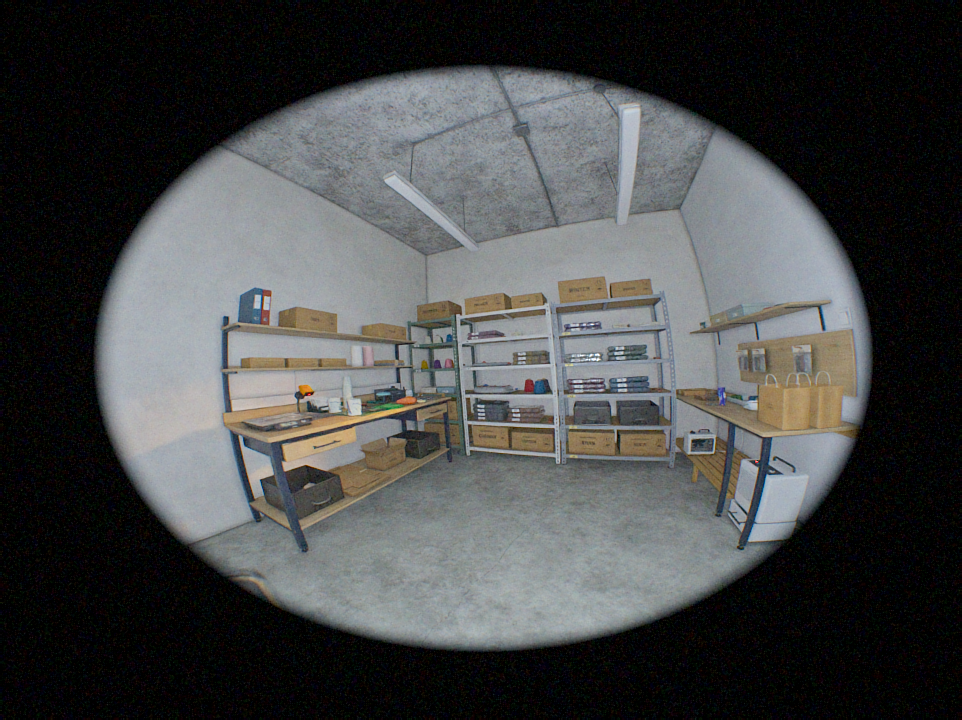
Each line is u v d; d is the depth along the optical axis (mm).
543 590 801
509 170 1794
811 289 907
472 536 1256
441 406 2421
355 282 2338
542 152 1567
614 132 1295
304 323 1596
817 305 866
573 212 2463
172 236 985
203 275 1186
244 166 1255
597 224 2594
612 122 1199
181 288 1081
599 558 977
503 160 1666
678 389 2166
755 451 1462
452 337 2775
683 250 2256
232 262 1339
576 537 1179
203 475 1083
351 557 1023
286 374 1692
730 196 1326
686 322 2273
